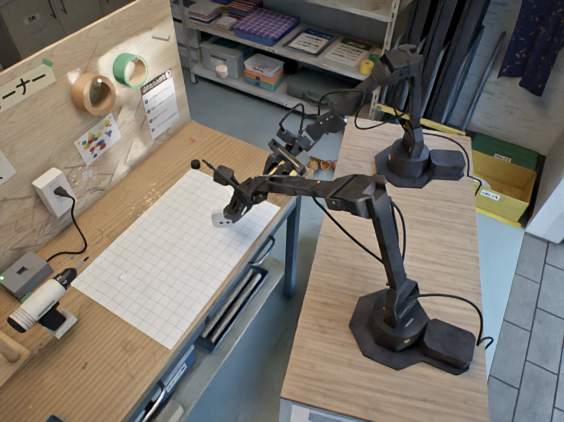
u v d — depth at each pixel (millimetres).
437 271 1170
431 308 1094
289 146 1231
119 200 1341
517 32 2222
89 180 1279
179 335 1046
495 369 1842
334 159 2731
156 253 1207
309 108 2893
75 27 3145
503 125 2689
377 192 826
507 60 2355
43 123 1061
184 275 1160
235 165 1454
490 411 1726
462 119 2811
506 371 1836
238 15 2903
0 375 957
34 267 1119
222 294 1151
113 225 1274
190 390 1560
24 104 995
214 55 3084
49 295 916
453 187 1386
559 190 2090
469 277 1158
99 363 997
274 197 1358
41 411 923
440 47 2088
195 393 1553
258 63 3072
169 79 1415
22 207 1105
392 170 1412
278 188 1024
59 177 1125
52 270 1155
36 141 1064
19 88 967
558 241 2290
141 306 1096
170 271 1168
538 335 1948
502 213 2405
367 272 1165
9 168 1026
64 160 1166
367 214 824
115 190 1370
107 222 1281
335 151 2783
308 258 2221
